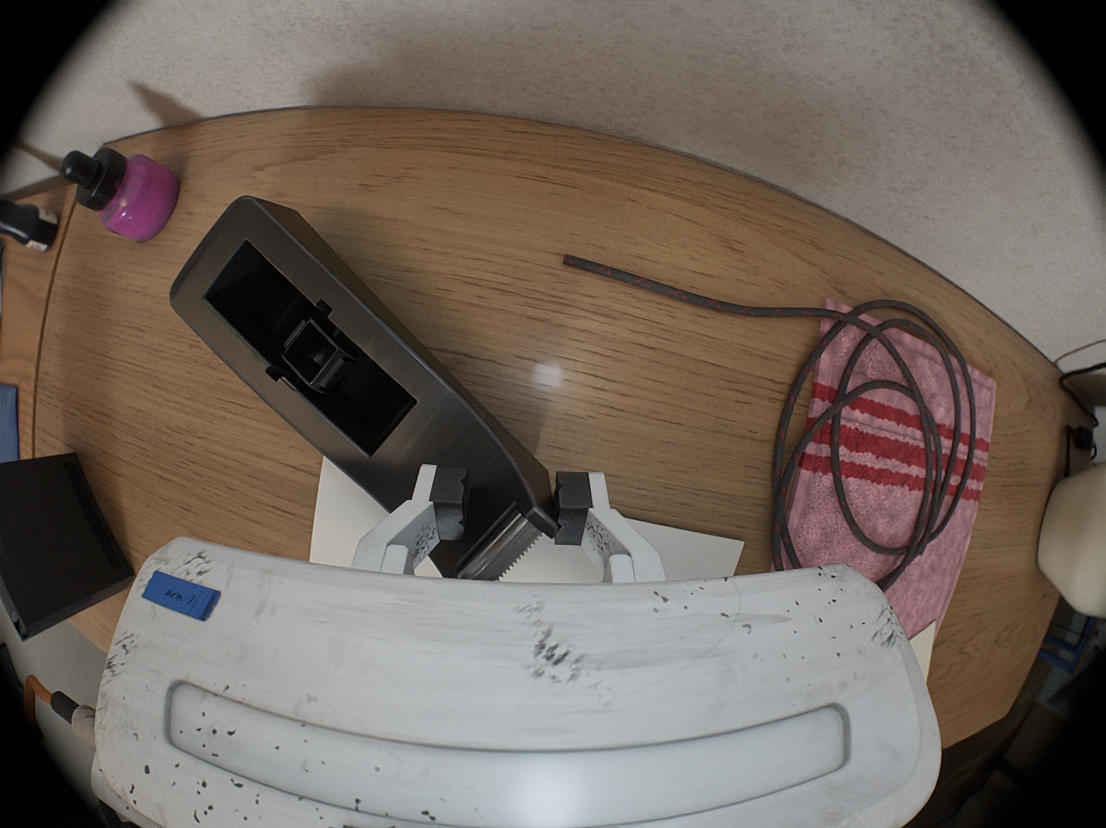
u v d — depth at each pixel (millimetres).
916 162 128
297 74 154
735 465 201
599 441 198
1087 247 88
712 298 198
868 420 201
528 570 196
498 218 191
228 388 187
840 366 198
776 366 201
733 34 106
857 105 115
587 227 194
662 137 190
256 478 190
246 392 188
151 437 185
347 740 59
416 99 185
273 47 128
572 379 196
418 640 76
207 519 189
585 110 181
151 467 186
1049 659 666
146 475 185
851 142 139
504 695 69
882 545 205
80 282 175
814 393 199
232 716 55
